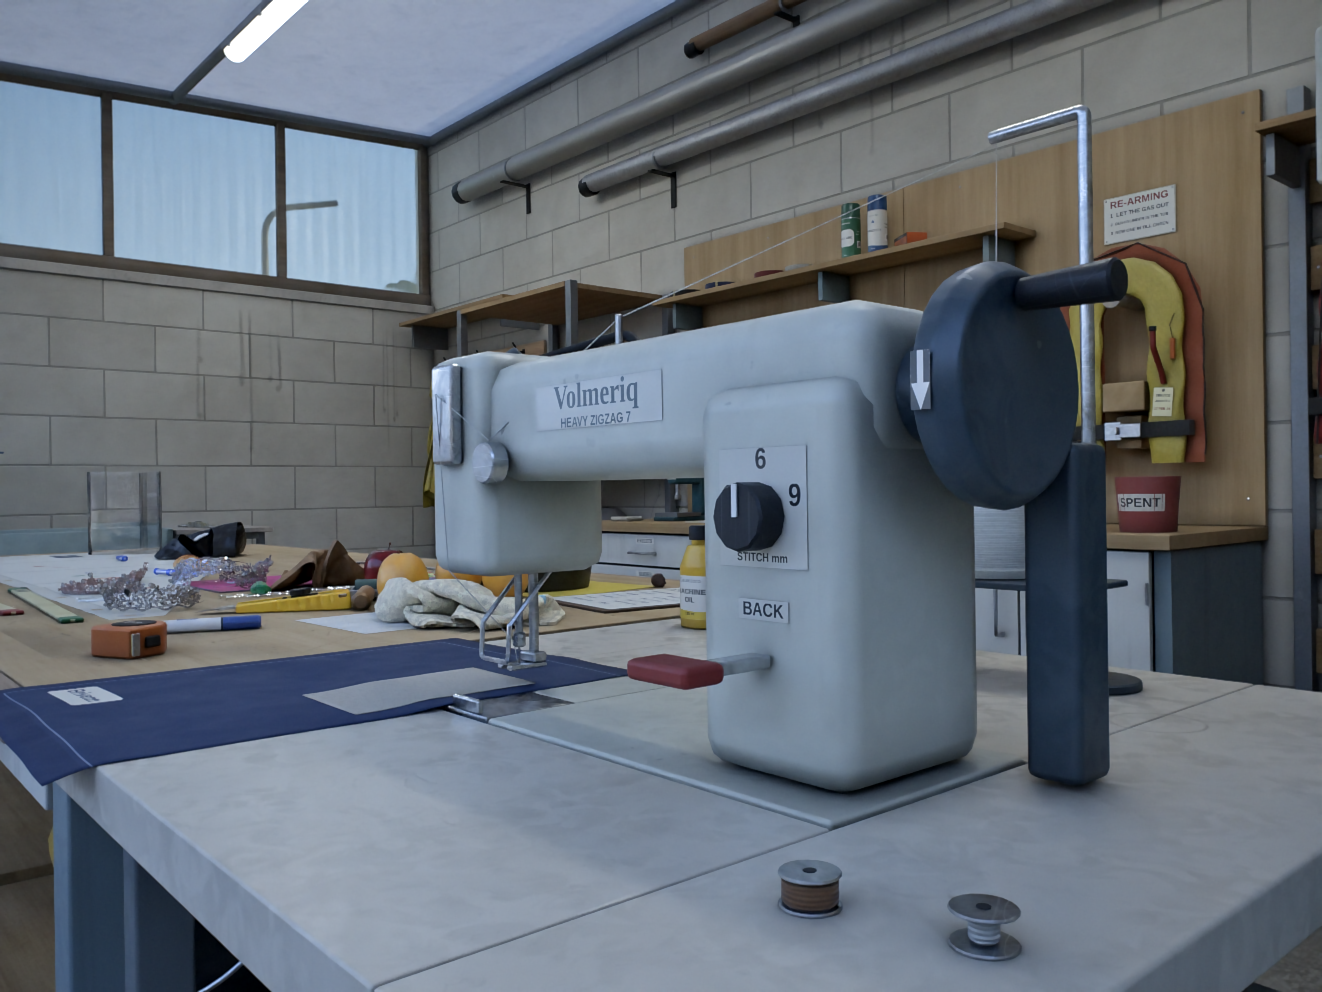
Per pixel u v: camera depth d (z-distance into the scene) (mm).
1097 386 2878
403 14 4272
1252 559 2630
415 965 389
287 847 521
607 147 4753
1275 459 2663
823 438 575
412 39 4518
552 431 797
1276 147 2465
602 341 1022
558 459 798
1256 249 2672
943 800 583
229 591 1892
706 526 651
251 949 465
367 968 387
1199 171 2776
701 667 545
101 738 755
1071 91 3067
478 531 865
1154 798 581
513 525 874
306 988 417
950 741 627
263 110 5304
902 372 583
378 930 420
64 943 1021
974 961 386
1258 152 2666
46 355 4729
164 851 566
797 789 598
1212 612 2468
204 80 4939
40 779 676
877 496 583
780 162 3947
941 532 623
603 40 4719
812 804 569
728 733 632
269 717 822
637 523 3705
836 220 3716
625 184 4657
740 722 625
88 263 4871
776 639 602
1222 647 2504
